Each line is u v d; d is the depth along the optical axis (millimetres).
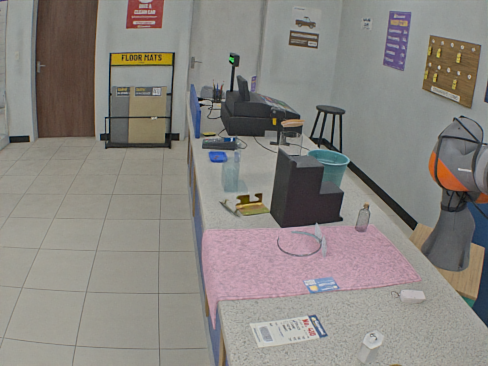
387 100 3611
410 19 3062
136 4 3995
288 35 4537
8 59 3864
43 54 4107
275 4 4329
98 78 4290
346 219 1307
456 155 946
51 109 4446
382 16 3548
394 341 774
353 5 4166
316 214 1231
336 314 857
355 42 4209
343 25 4490
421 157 3089
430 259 1428
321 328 807
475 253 1515
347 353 740
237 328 791
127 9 3998
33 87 4210
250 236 1142
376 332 721
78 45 4182
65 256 2374
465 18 2329
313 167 1144
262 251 1074
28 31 3788
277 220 1234
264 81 4746
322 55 4731
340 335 791
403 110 3338
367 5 3831
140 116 4311
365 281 977
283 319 831
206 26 4442
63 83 4343
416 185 3170
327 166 1347
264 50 4569
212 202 1330
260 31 4600
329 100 5022
